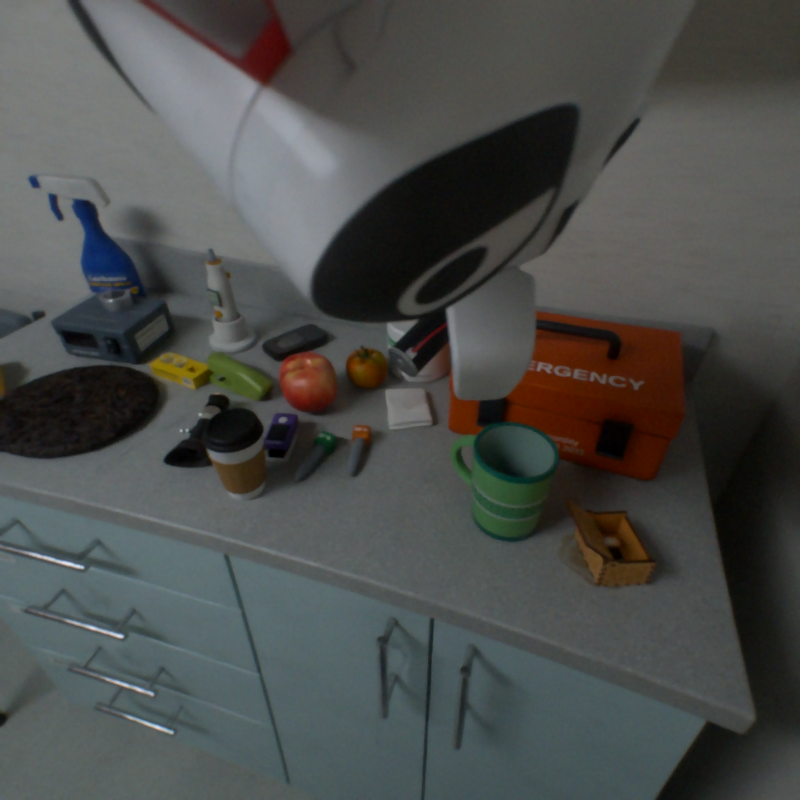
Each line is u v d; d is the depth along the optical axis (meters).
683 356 0.823
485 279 0.221
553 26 0.154
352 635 0.691
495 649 0.598
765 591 0.755
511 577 0.569
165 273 1.063
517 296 0.329
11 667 1.428
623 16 0.162
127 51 0.193
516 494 0.545
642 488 0.670
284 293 0.996
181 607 0.806
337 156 0.158
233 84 0.169
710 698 0.487
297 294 0.987
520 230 0.201
